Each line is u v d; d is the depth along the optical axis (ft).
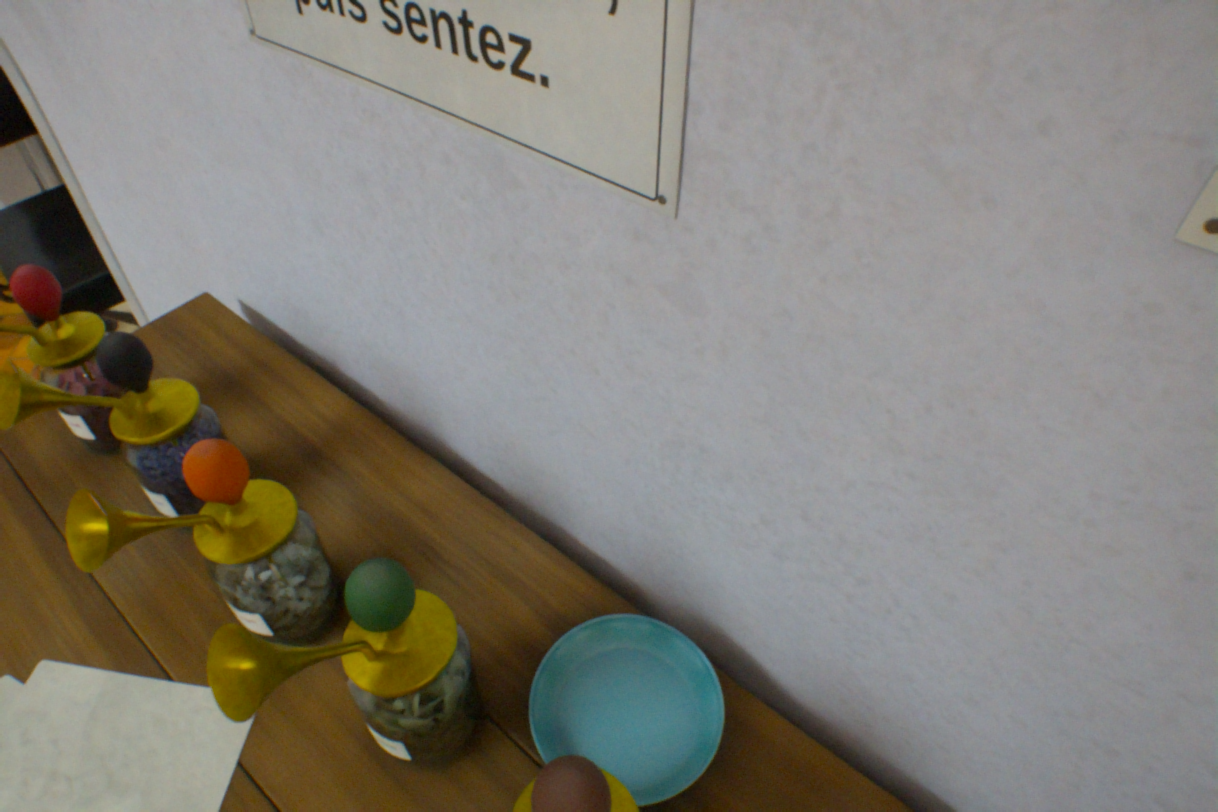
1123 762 1.361
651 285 1.488
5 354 7.204
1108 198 0.866
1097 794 1.459
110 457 2.582
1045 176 0.903
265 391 2.792
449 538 2.331
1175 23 0.736
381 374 2.717
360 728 1.936
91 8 2.604
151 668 2.049
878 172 1.048
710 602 2.065
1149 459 1.010
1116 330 0.947
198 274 3.529
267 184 2.430
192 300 3.176
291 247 2.594
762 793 1.810
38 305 2.200
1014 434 1.139
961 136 0.945
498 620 2.138
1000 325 1.056
